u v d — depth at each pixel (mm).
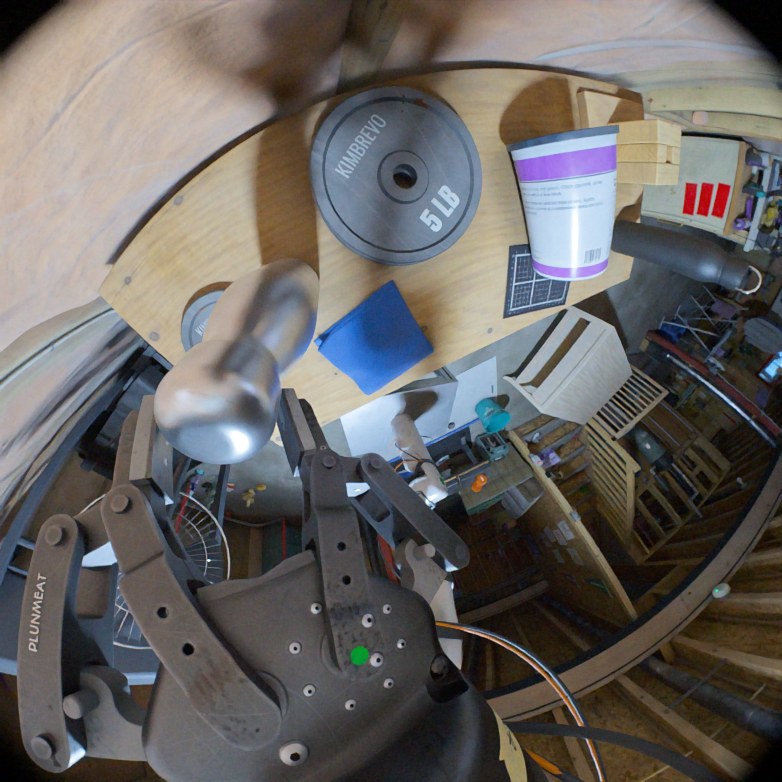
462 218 202
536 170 138
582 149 93
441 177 168
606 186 113
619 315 1508
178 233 153
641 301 1442
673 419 2284
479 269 283
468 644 2477
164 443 56
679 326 1704
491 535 5395
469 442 2280
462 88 106
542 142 106
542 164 128
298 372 332
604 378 1320
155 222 134
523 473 2056
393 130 127
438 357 384
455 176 168
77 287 133
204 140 101
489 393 1764
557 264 215
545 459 2213
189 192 130
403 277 270
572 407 1468
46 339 122
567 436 2234
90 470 933
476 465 1967
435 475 583
